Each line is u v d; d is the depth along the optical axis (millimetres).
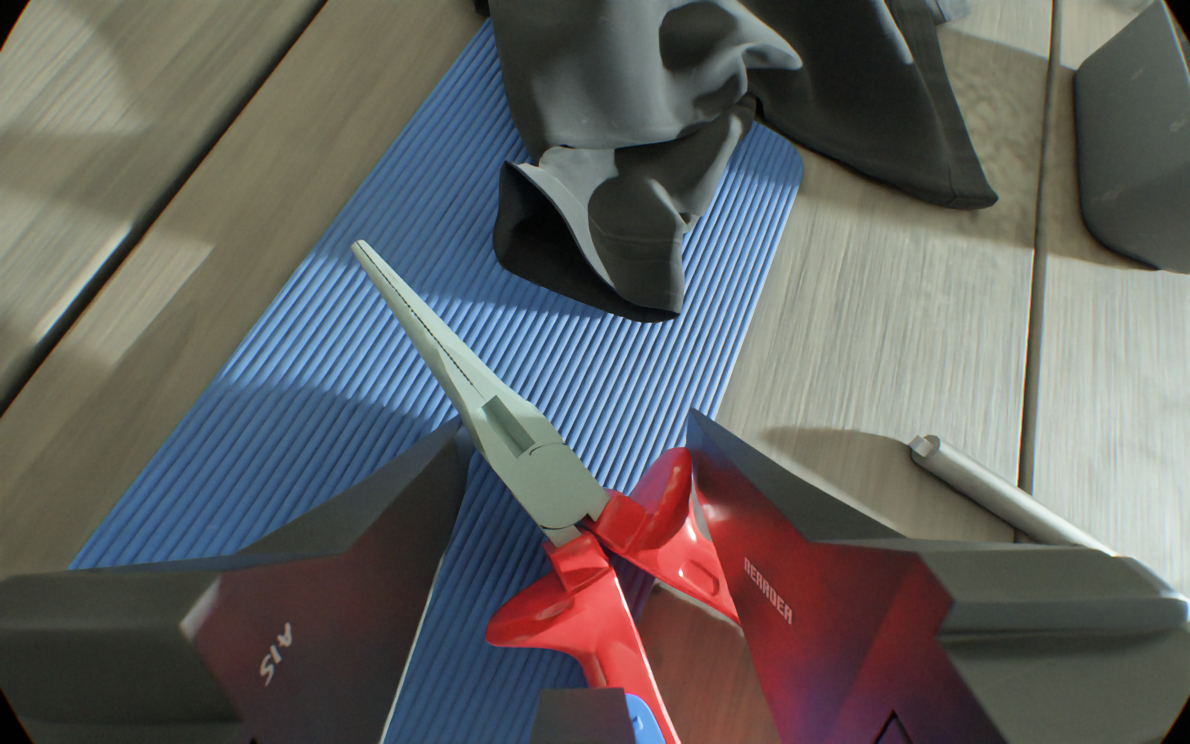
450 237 144
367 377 129
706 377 149
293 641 60
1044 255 201
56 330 123
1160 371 197
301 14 159
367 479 89
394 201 143
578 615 101
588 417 139
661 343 149
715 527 108
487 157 153
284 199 141
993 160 209
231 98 147
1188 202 175
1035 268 201
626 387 143
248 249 136
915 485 160
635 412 142
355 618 73
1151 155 186
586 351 143
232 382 122
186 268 131
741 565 96
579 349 143
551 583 115
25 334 120
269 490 118
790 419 157
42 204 128
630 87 148
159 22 147
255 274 134
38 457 114
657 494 115
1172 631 50
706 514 113
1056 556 52
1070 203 212
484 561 123
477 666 117
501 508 127
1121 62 208
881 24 172
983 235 196
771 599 84
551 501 111
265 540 72
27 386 117
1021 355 184
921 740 51
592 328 146
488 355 137
